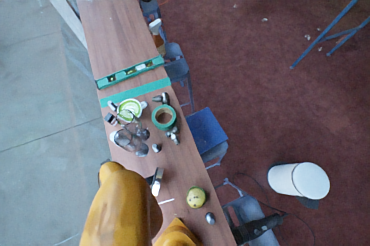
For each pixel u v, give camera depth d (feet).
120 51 2.768
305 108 6.182
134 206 0.637
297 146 5.695
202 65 6.888
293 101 6.285
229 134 5.860
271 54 7.055
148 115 2.367
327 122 5.985
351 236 4.785
